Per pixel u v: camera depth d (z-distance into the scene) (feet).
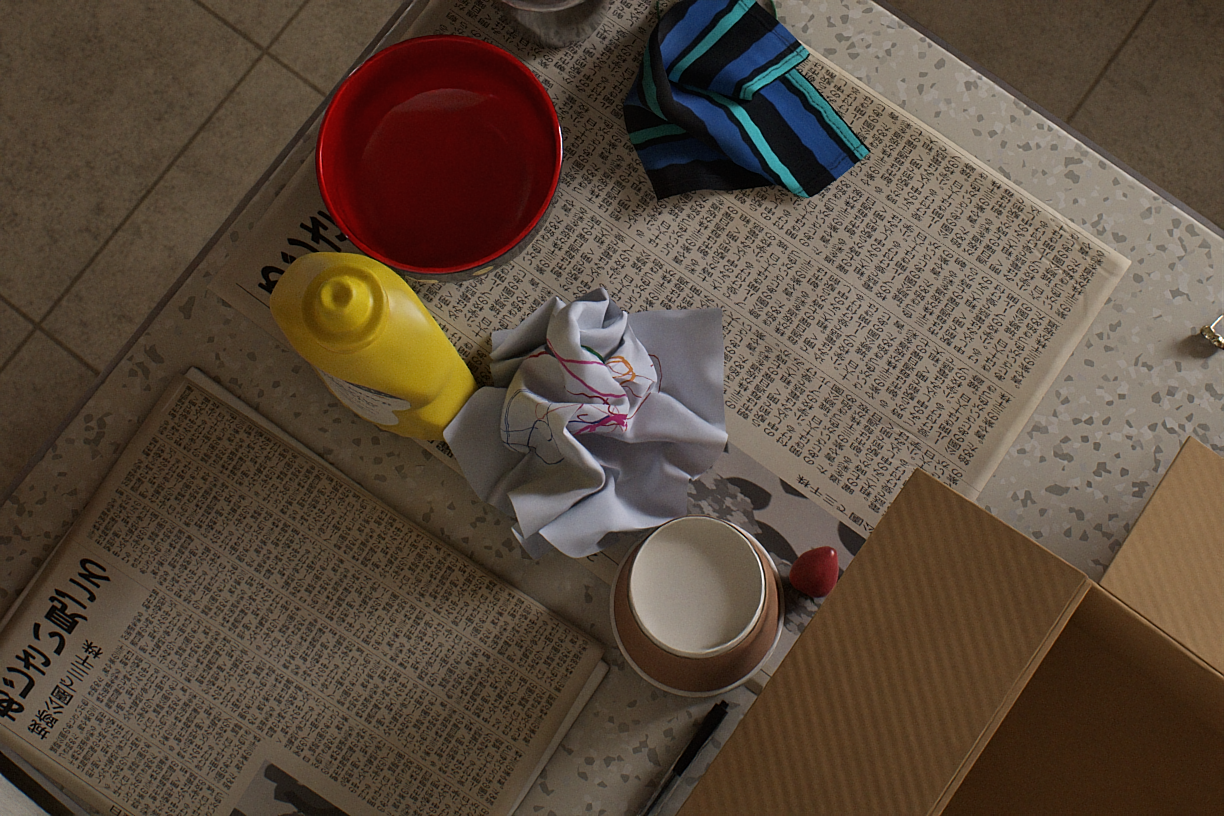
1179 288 4.141
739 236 4.187
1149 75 6.674
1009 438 4.058
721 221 4.196
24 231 6.587
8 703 3.929
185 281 4.185
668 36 4.282
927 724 3.536
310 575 3.989
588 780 3.886
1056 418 4.069
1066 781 3.845
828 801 3.522
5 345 6.480
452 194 4.197
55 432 4.099
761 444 4.063
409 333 3.647
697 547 3.671
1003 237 4.177
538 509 3.874
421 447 4.074
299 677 3.932
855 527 4.013
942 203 4.199
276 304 3.700
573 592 3.987
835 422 4.074
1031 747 3.864
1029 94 6.662
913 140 4.237
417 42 4.100
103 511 4.032
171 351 4.139
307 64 6.736
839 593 3.679
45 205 6.611
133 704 3.923
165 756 3.894
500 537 4.020
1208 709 3.773
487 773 3.876
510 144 4.218
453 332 4.136
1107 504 4.018
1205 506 3.701
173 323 4.156
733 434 4.069
